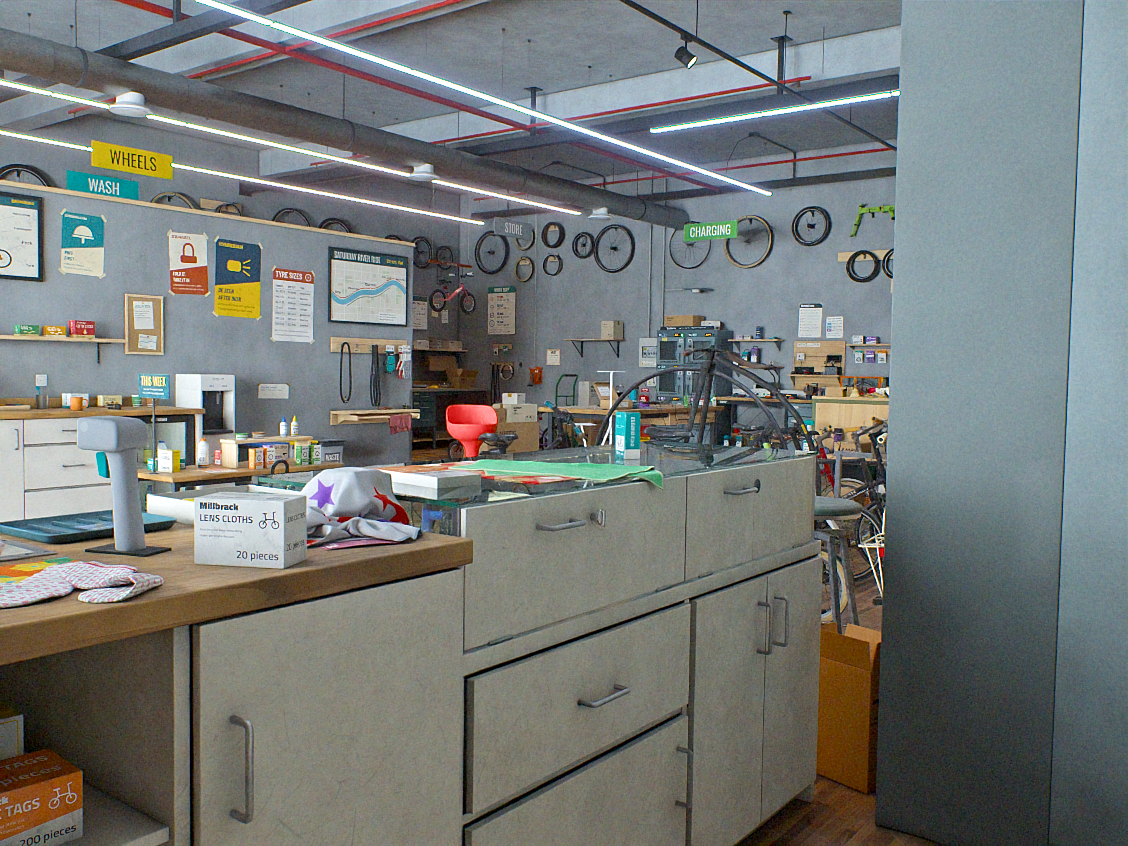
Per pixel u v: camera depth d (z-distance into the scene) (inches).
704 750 89.22
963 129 98.30
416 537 62.16
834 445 295.20
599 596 76.56
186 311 299.55
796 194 492.11
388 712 56.92
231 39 311.22
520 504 68.39
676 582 85.84
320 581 52.47
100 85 275.33
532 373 591.29
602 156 509.95
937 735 101.71
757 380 204.32
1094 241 91.64
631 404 362.96
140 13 311.72
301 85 389.15
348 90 395.16
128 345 284.92
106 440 54.68
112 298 281.02
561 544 72.36
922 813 102.89
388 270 362.78
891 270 464.83
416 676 58.60
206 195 486.40
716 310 521.04
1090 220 91.78
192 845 54.55
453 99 405.99
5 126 409.88
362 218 565.88
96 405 278.22
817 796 112.95
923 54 100.40
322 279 339.79
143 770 48.66
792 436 230.69
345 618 54.06
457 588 61.10
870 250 470.55
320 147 480.01
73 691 52.66
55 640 41.45
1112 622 91.73
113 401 276.74
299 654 51.68
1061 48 92.79
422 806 59.49
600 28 318.79
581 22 313.56
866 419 300.14
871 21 308.60
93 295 276.63
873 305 470.51
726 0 293.05
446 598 60.35
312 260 336.07
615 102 376.16
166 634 47.03
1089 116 91.56
